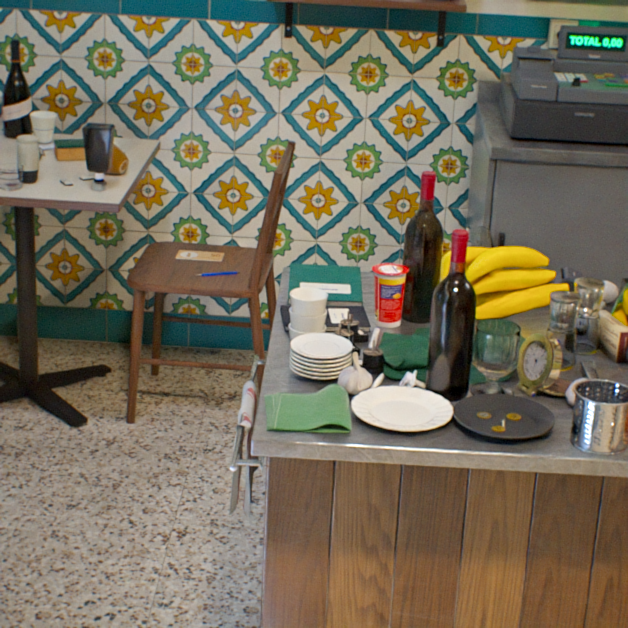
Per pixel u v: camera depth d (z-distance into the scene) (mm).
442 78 4484
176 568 3503
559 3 4391
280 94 4513
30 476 3907
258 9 4418
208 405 4400
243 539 3651
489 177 4001
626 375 2566
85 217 4674
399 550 2466
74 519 3700
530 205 4029
